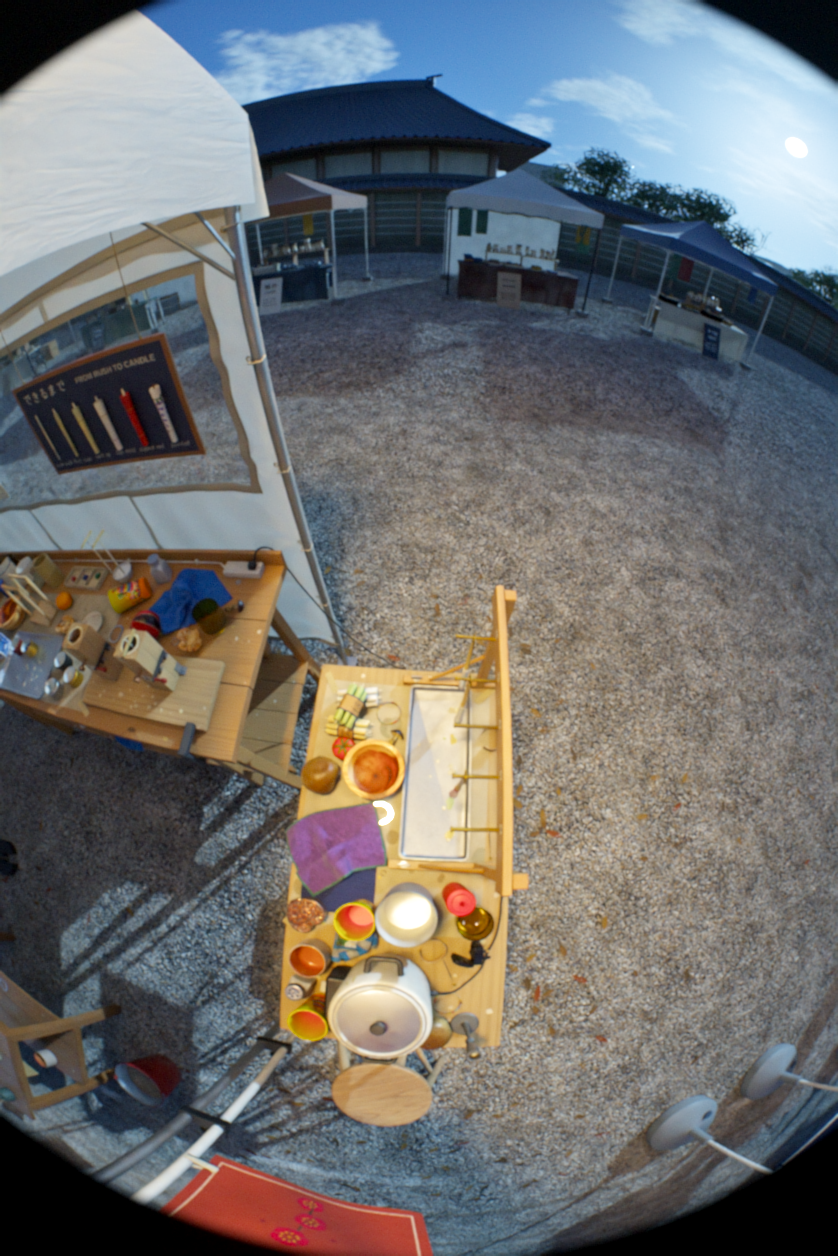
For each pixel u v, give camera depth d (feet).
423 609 6.624
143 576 3.594
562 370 12.749
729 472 9.723
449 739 3.127
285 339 14.421
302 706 5.569
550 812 4.786
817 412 16.199
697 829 4.465
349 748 2.935
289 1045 1.837
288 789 4.889
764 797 4.611
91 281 1.515
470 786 2.865
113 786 4.567
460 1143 1.734
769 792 4.648
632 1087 2.102
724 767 4.972
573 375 12.451
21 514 3.434
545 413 10.571
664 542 7.725
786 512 8.943
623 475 9.002
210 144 0.770
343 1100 1.637
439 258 30.428
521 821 4.751
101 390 2.198
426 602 6.652
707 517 8.326
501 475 8.705
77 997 2.336
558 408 10.784
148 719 2.725
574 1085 2.323
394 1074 1.896
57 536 3.799
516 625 6.488
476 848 2.634
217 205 1.088
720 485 9.279
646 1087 2.029
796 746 5.041
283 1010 1.790
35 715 4.181
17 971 2.085
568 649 6.238
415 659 6.070
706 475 9.454
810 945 2.826
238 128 0.839
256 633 3.263
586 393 11.713
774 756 4.984
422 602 6.714
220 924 3.725
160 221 1.372
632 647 6.308
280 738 4.336
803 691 5.655
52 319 1.647
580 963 3.534
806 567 7.624
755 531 8.238
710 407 12.408
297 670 4.844
